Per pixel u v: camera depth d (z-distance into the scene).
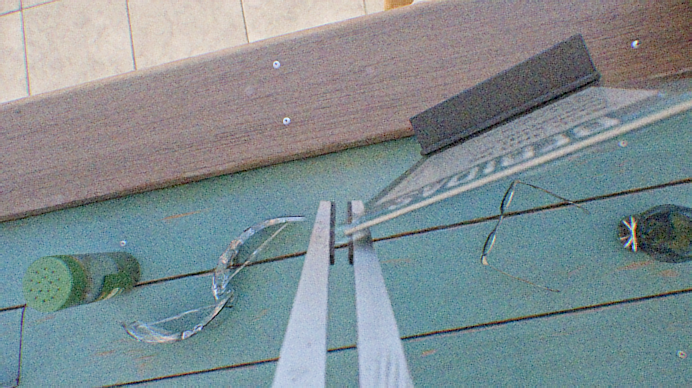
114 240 0.525
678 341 0.440
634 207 0.459
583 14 0.438
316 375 0.094
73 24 1.652
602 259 0.457
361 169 0.498
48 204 0.486
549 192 0.460
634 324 0.447
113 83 0.492
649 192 0.459
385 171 0.495
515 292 0.464
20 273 0.535
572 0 0.441
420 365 0.467
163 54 1.595
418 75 0.451
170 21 1.605
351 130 0.453
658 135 0.464
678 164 0.458
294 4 1.554
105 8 1.643
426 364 0.467
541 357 0.454
